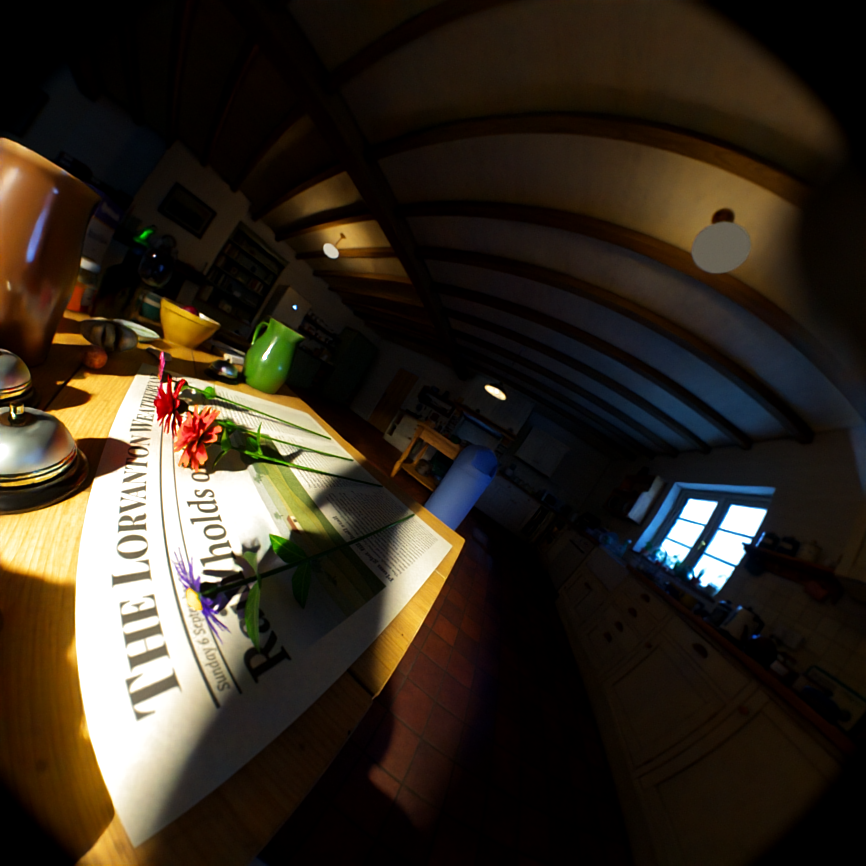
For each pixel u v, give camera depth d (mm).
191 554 90
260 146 821
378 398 5981
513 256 1304
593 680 821
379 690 92
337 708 71
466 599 1292
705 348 752
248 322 2943
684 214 358
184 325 321
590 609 1303
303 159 968
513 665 871
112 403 114
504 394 2488
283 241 2639
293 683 69
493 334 2655
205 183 1123
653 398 1547
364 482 354
